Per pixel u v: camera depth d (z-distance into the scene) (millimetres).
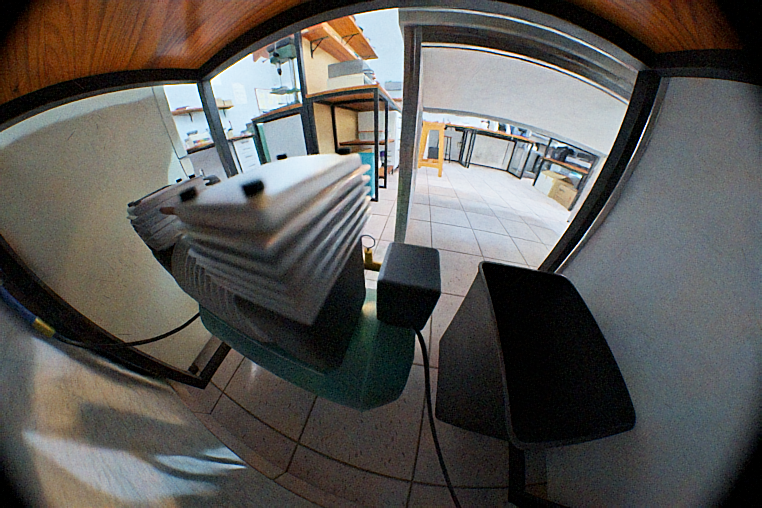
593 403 111
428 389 155
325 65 928
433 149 2743
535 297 295
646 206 100
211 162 2122
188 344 335
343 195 92
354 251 147
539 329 284
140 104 130
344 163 88
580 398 135
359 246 159
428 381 155
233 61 189
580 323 186
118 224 161
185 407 235
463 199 1423
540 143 2220
